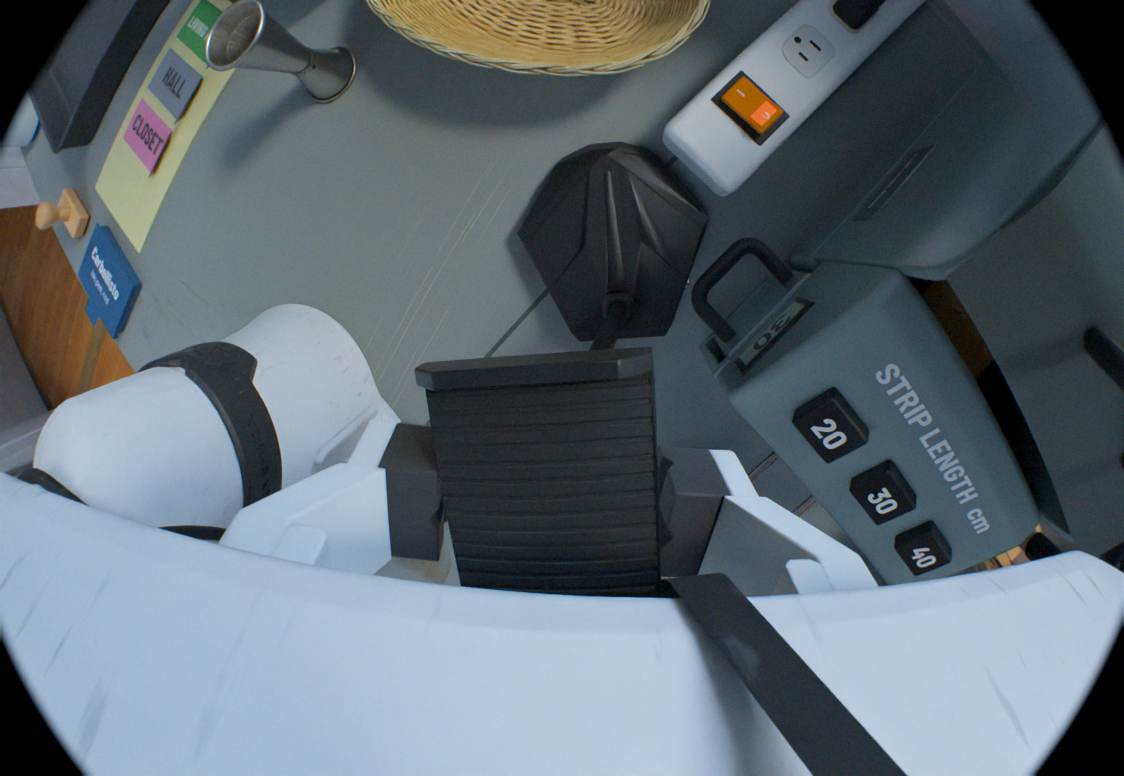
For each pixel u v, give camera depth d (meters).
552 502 0.078
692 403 0.353
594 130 0.319
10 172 0.543
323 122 0.340
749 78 0.262
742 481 0.088
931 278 0.142
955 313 0.223
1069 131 0.094
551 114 0.320
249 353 0.294
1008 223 0.107
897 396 0.178
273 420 0.286
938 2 0.247
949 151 0.182
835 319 0.181
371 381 0.377
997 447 0.168
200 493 0.219
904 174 0.216
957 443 0.173
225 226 0.371
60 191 0.393
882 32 0.238
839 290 0.197
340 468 0.078
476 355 0.366
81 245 0.402
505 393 0.075
